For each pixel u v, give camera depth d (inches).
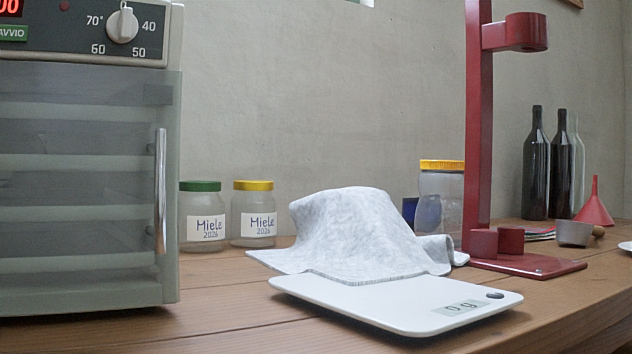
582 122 63.25
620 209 71.70
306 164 39.26
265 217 32.31
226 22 35.01
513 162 54.24
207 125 34.62
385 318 16.35
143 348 14.51
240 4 35.54
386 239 25.12
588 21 64.42
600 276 24.82
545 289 22.61
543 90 57.40
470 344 15.75
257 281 24.00
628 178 71.48
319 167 39.94
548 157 58.40
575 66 61.99
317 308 19.79
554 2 59.02
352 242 26.69
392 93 43.89
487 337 16.36
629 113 71.15
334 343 15.91
